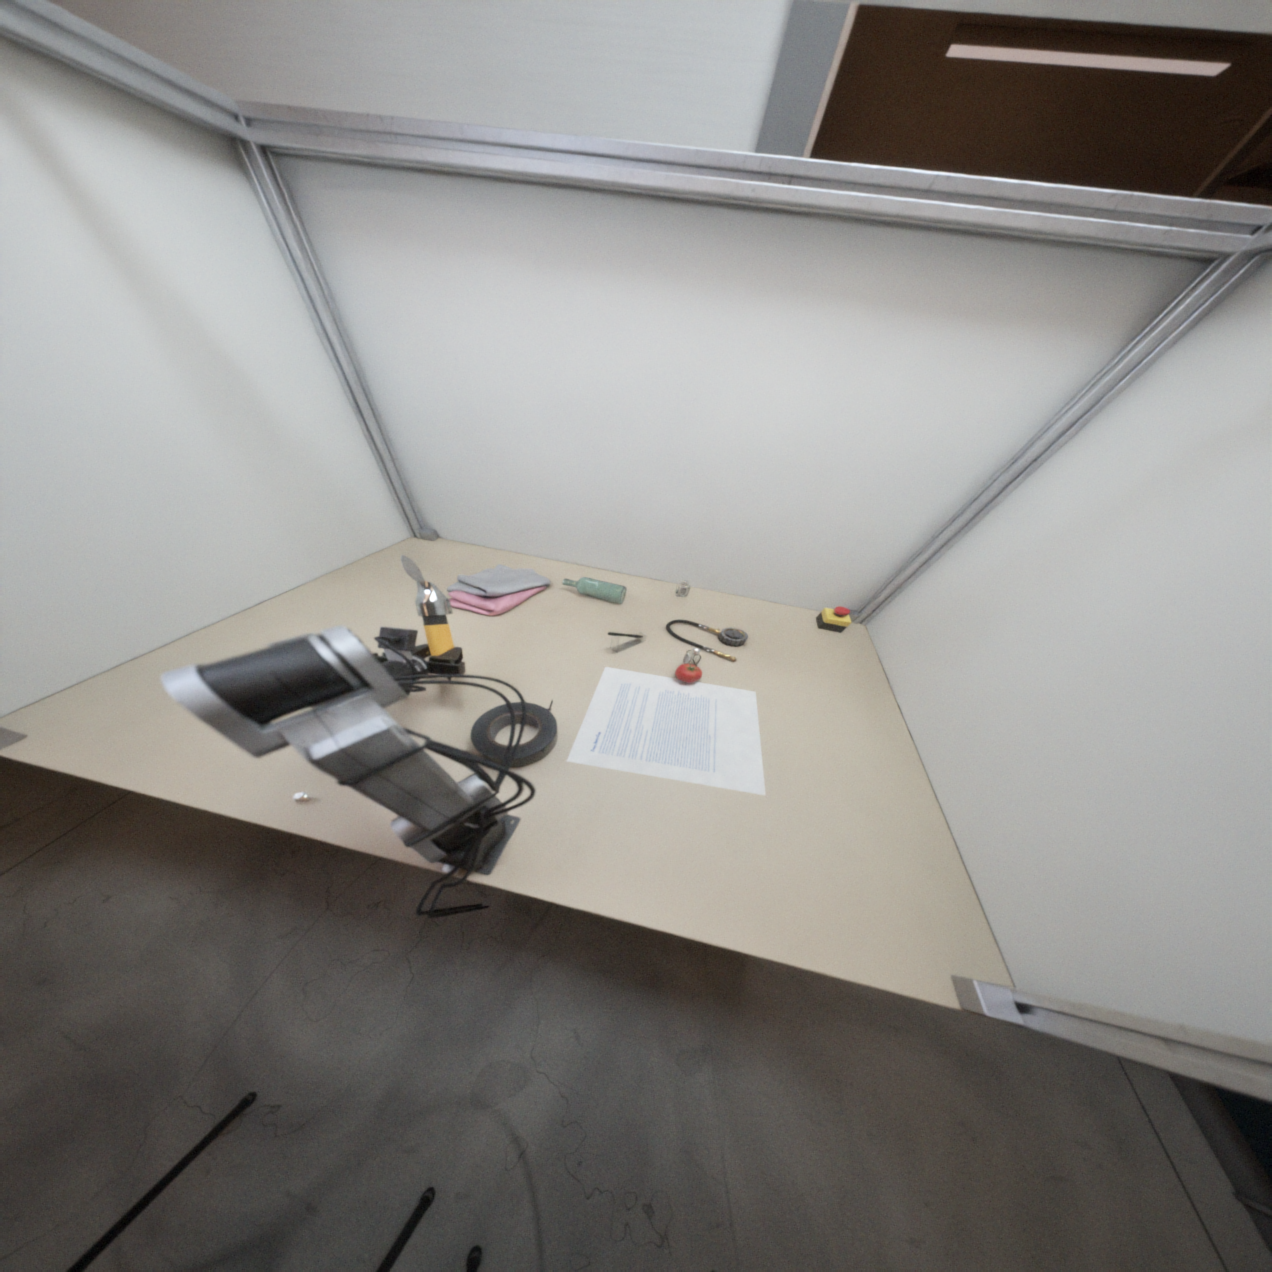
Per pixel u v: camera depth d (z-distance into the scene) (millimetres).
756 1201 698
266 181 581
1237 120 1848
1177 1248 712
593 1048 828
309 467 820
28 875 950
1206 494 425
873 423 697
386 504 1045
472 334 718
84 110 443
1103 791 418
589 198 547
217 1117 701
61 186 446
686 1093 792
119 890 947
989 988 401
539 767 583
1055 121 2054
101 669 625
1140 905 359
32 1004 783
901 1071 856
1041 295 530
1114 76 1745
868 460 749
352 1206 647
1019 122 2098
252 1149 679
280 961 879
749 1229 674
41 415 488
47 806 1078
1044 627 553
